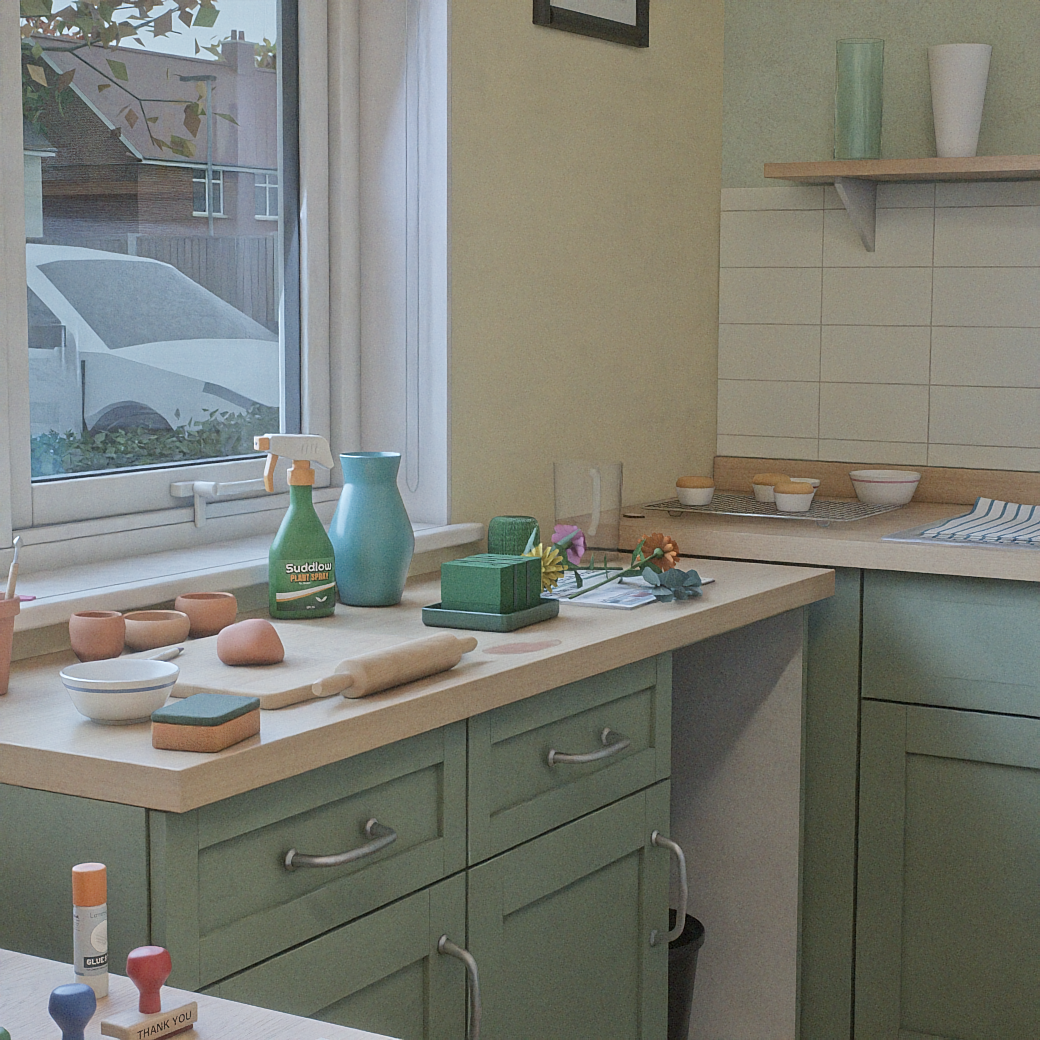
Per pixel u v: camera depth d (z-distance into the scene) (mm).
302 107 2882
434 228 2905
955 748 2950
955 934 2986
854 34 3510
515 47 3023
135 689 1857
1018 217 3390
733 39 3624
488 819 2186
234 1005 1492
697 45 3544
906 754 2994
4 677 2016
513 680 2174
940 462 3498
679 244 3532
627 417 3405
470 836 2156
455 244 2915
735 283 3660
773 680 2997
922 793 2991
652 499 3504
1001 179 3404
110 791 1749
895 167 3289
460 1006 2160
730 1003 3084
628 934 2510
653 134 3422
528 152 3074
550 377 3174
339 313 2951
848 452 3581
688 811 3089
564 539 2841
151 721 1896
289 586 2470
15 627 2158
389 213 2942
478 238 2967
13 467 2426
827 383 3589
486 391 3013
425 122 2896
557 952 2355
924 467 3499
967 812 2959
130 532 2582
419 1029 2108
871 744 3015
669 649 2496
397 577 2580
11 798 1811
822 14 3536
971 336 3449
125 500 2600
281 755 1827
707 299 3642
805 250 3586
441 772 2105
